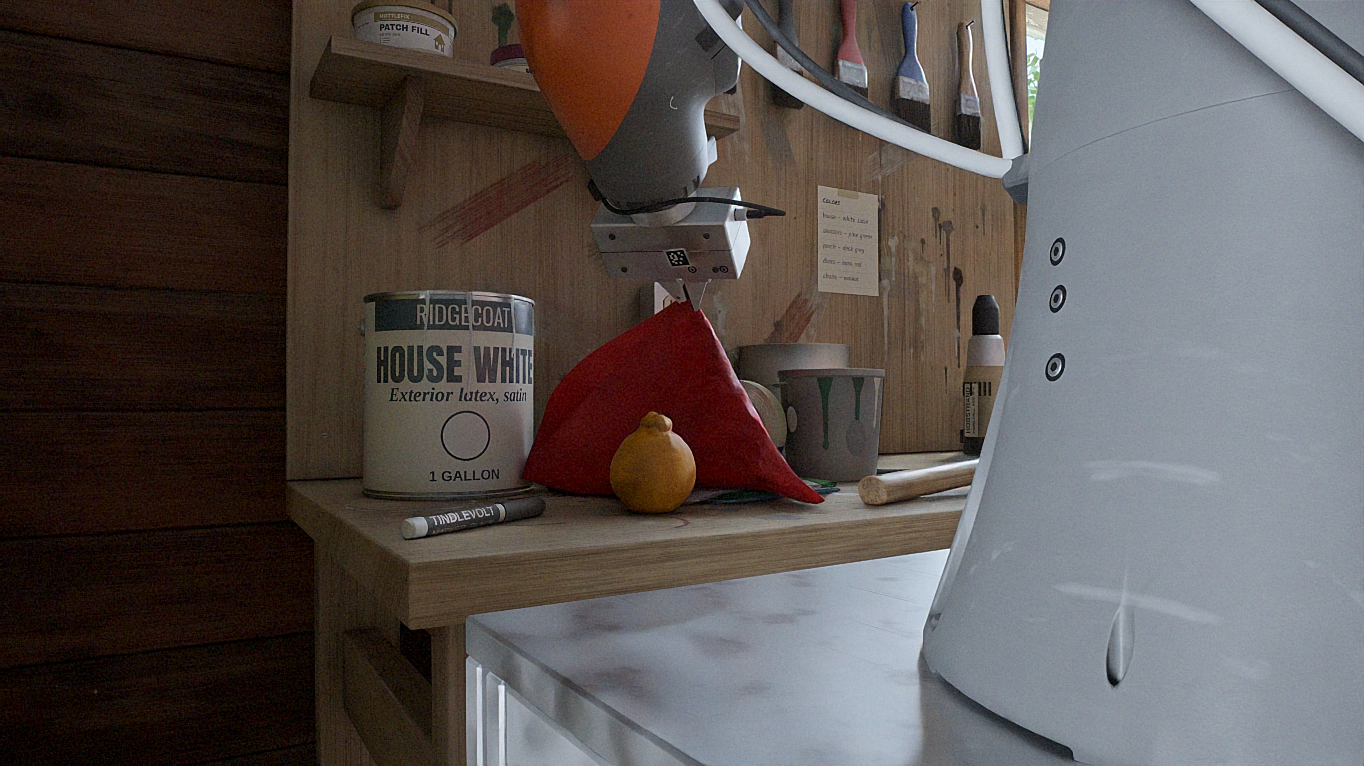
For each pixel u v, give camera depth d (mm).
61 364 934
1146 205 220
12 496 909
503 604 502
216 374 1015
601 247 784
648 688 253
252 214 1037
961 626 250
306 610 1061
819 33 1378
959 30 1525
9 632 903
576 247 1150
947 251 1522
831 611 346
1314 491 179
